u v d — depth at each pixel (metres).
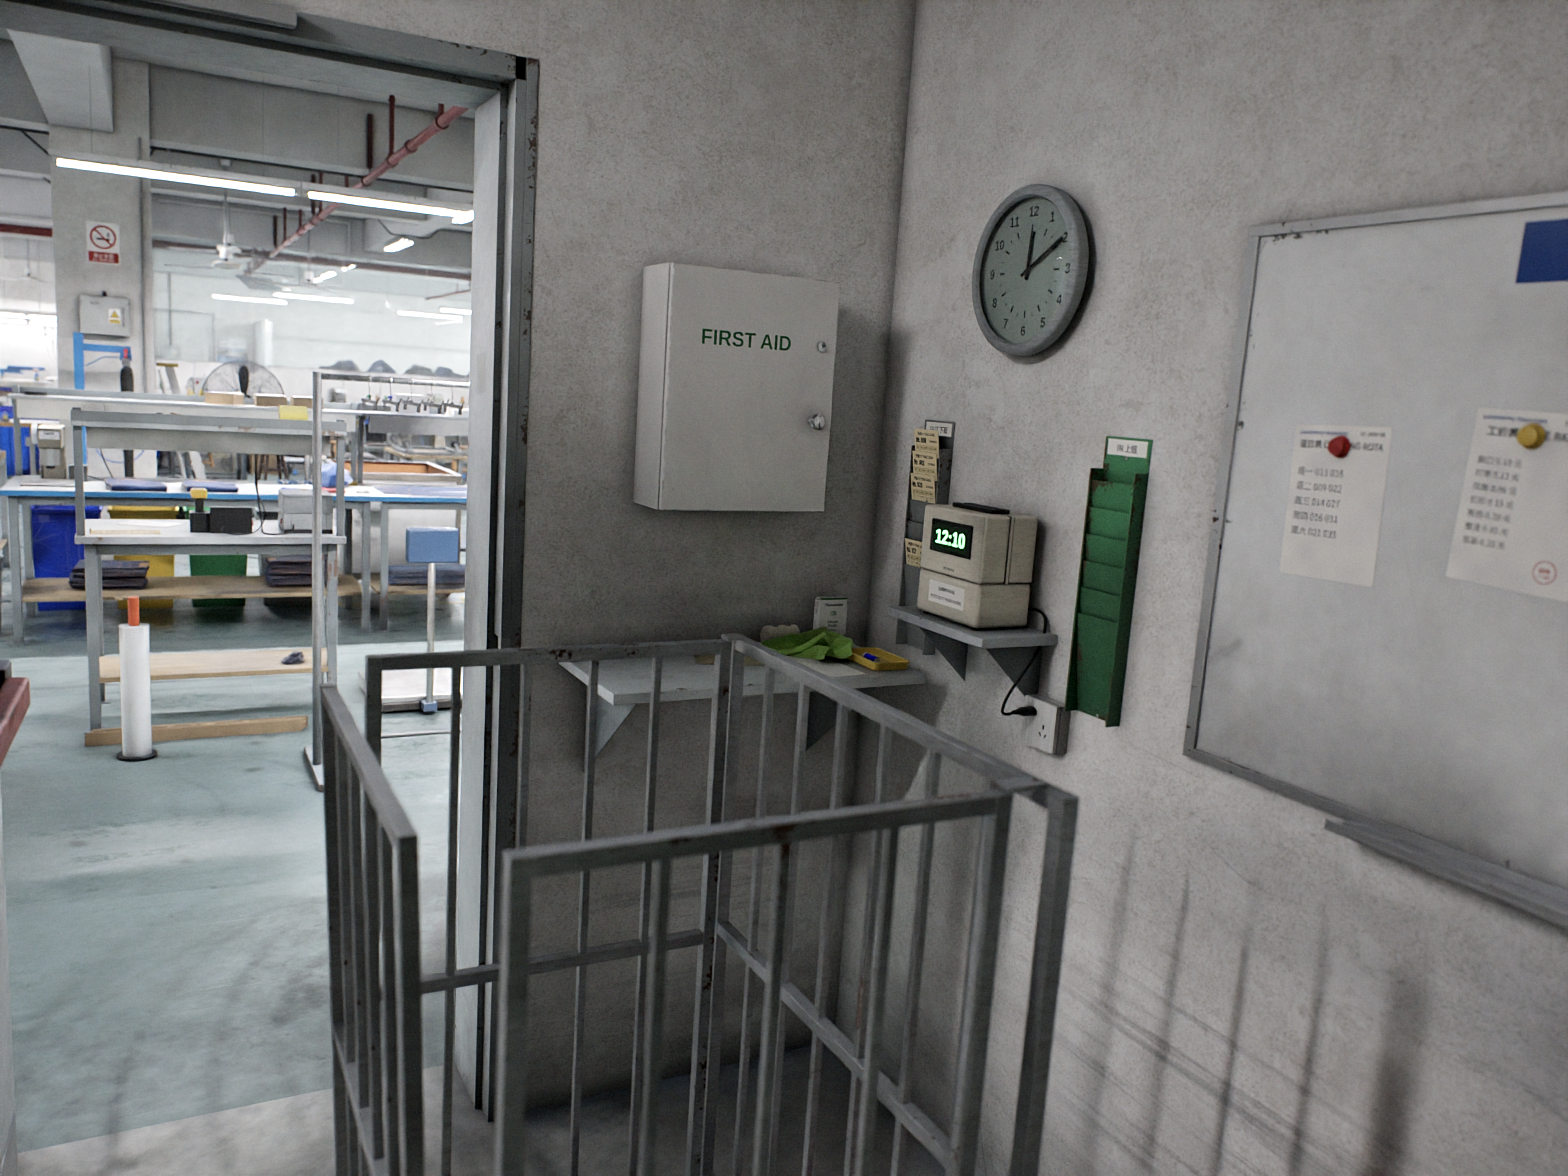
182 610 7.104
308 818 4.011
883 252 2.534
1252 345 1.715
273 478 15.251
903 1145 1.487
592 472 2.313
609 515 2.346
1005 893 2.263
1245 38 1.732
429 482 7.765
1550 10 1.356
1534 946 1.393
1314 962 1.659
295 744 4.773
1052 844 1.209
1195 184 1.820
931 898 2.481
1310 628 1.638
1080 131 2.042
